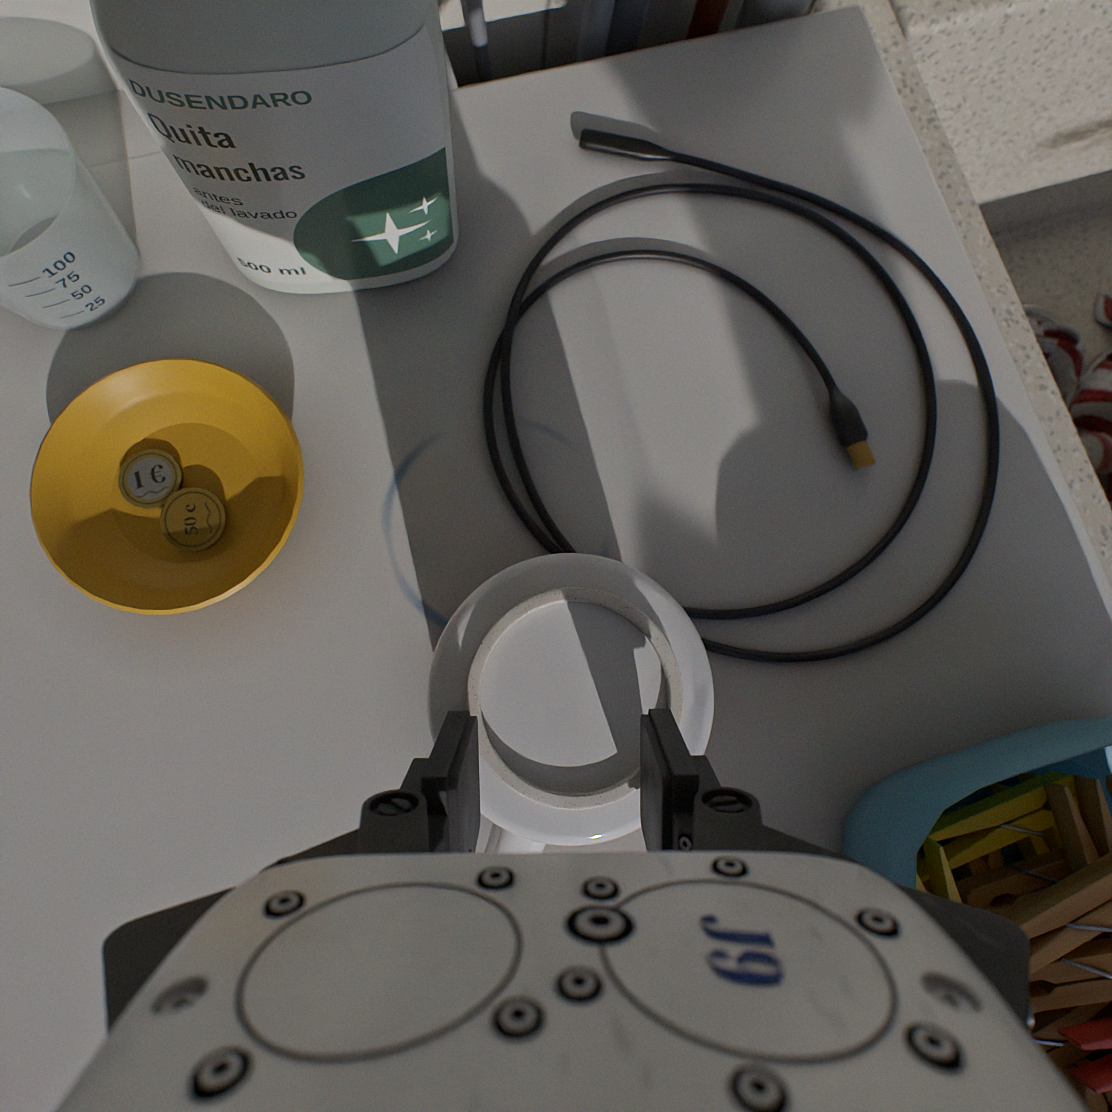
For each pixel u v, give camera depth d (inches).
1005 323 14.31
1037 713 11.33
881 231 12.49
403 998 2.88
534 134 12.49
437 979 2.99
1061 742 9.02
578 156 12.48
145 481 10.66
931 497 11.84
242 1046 2.71
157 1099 2.52
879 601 11.46
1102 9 16.76
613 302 12.04
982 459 12.03
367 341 11.60
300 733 10.47
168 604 9.92
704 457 11.67
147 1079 2.62
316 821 10.27
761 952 3.14
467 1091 2.42
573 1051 2.58
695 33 13.86
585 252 12.16
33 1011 9.60
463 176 12.25
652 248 12.27
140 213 11.70
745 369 12.00
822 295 12.35
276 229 9.75
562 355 11.80
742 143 12.77
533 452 11.47
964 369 12.31
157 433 10.89
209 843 10.11
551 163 12.42
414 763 6.55
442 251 11.33
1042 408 14.04
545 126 12.54
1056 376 25.15
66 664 10.39
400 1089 2.45
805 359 12.11
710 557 11.38
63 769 10.14
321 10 6.92
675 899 3.59
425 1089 2.44
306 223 9.69
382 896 3.68
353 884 3.83
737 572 11.37
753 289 12.10
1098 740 8.89
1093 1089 8.84
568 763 7.45
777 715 11.02
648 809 6.50
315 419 11.31
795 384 12.02
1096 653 11.58
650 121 12.71
